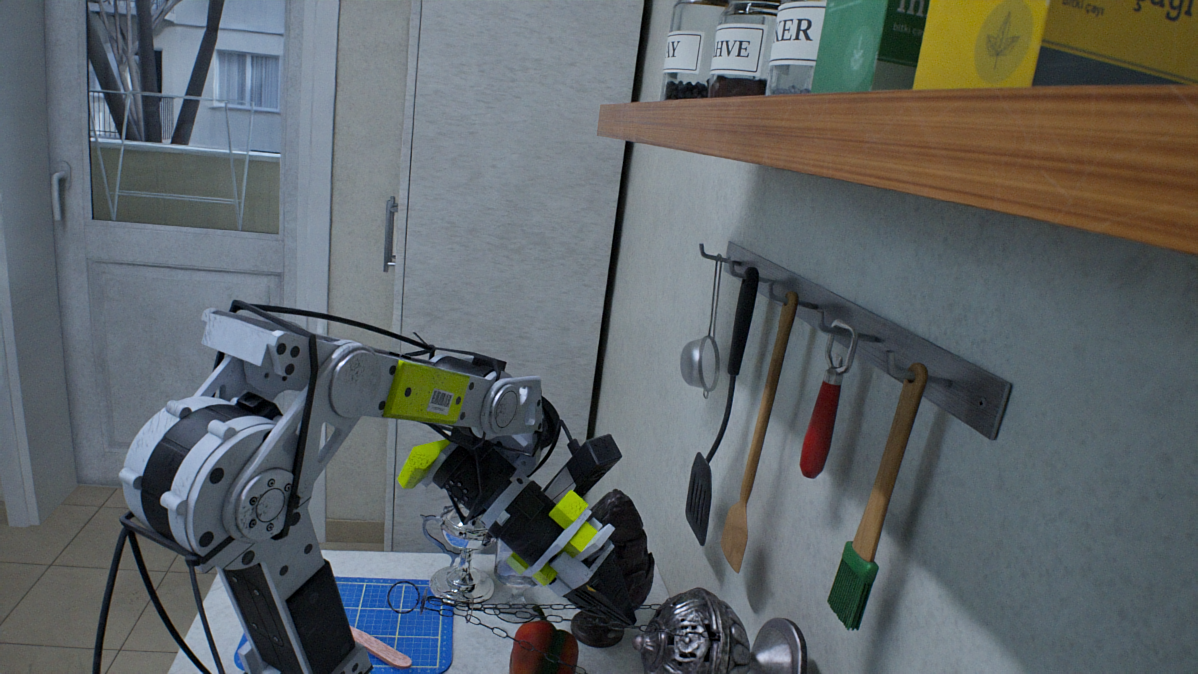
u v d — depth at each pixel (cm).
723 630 57.4
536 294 154.3
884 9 30.6
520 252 151.0
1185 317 32.9
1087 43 22.2
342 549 221.1
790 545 71.6
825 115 29.8
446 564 98.0
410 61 136.1
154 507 36.1
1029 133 18.6
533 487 63.8
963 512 47.7
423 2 133.1
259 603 44.0
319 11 177.8
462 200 145.7
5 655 156.9
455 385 52.5
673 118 51.9
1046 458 41.0
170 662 165.4
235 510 36.4
